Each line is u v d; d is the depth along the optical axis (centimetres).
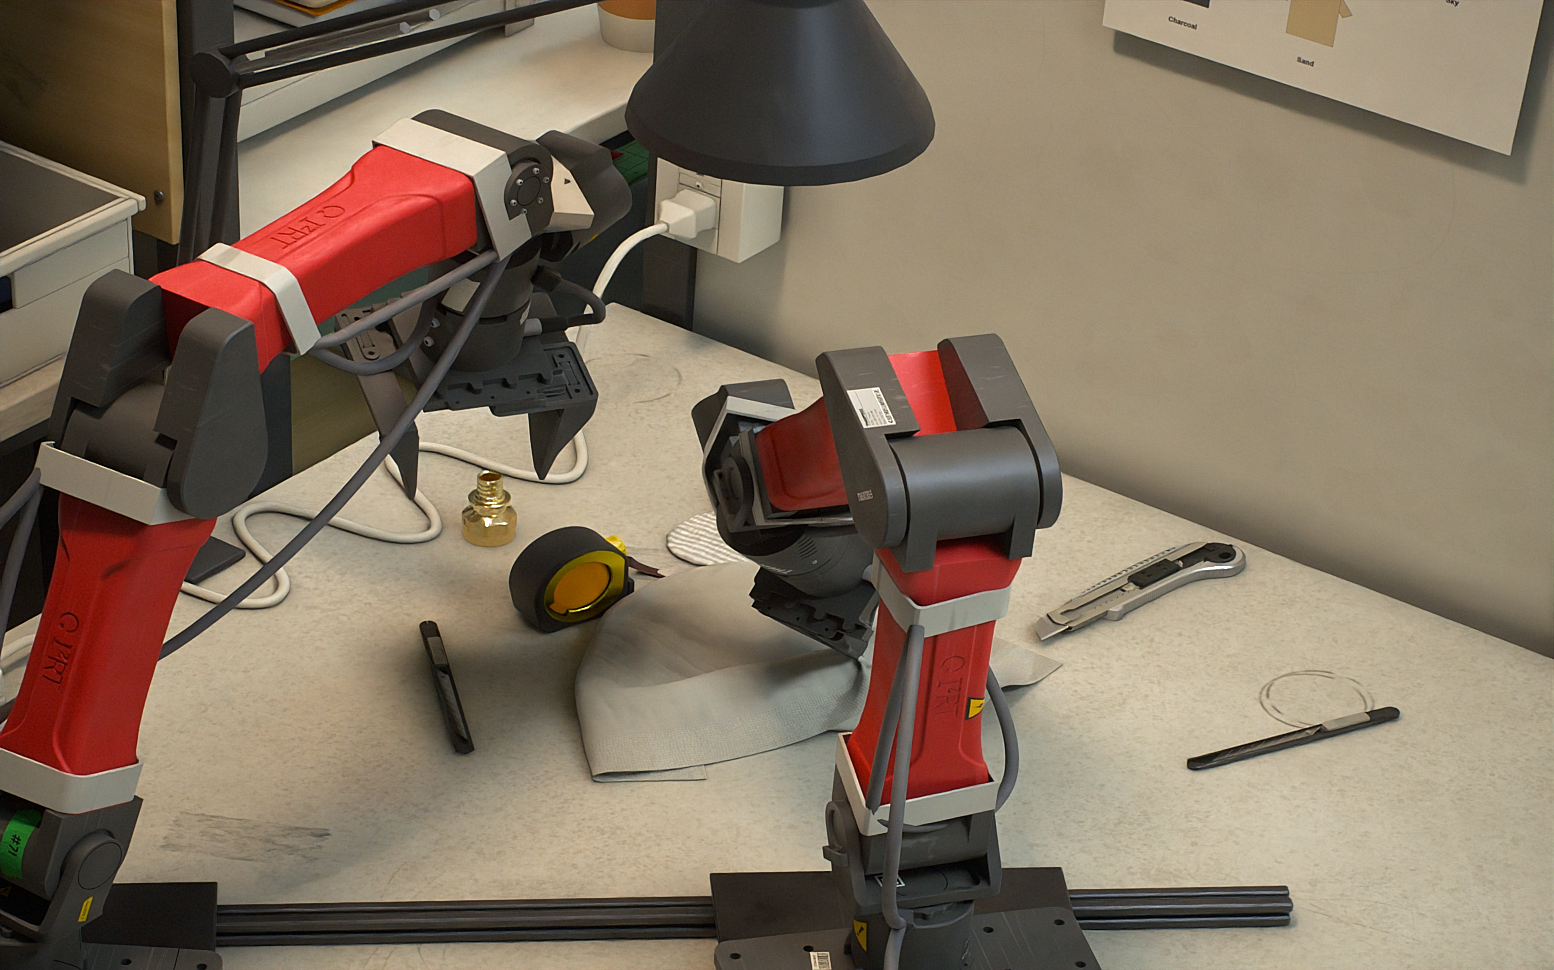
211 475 204.0
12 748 210.9
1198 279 261.8
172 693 248.2
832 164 204.0
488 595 259.1
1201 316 263.3
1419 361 254.8
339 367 211.8
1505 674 257.1
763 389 234.0
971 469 200.9
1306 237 254.8
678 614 254.1
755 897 229.8
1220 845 240.2
